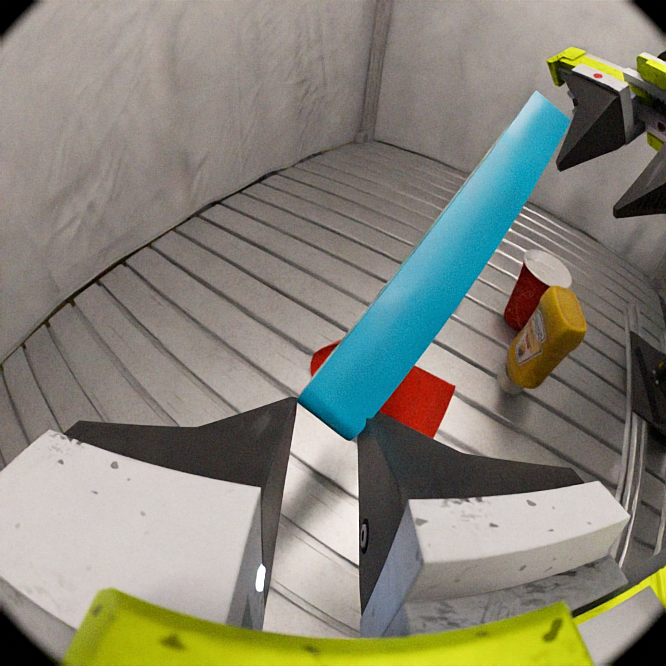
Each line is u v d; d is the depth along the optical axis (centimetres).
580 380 40.0
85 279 45.0
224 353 39.3
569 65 12.8
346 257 52.8
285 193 65.5
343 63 67.2
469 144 77.7
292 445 32.7
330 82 69.1
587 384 39.6
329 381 8.6
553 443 33.6
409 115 81.9
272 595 22.6
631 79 8.9
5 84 16.7
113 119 34.4
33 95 21.7
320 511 28.5
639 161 49.6
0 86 16.2
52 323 39.5
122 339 39.1
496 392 38.3
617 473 30.1
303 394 8.6
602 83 9.9
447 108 75.2
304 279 48.8
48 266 37.5
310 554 25.6
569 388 40.0
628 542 21.2
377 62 72.4
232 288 46.6
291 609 21.8
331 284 49.2
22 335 36.1
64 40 19.9
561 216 73.1
